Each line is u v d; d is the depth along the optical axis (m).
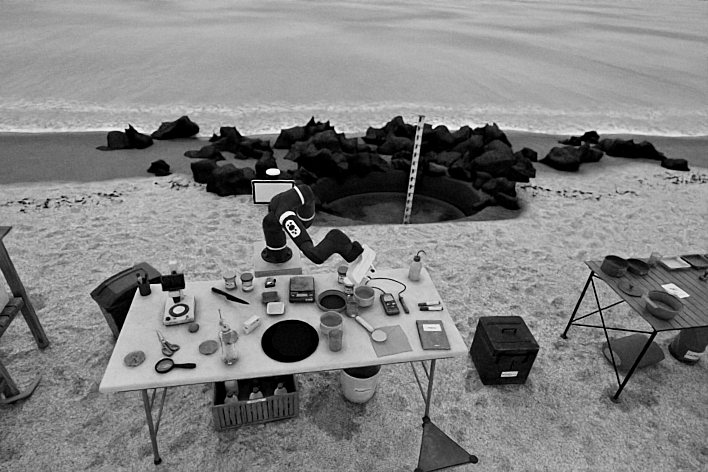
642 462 2.563
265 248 2.905
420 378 2.990
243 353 2.134
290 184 2.578
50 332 3.134
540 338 3.398
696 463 2.579
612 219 5.209
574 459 2.552
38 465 2.329
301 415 2.686
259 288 2.565
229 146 7.076
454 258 4.280
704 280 2.964
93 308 3.370
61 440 2.455
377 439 2.582
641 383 3.075
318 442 2.542
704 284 2.924
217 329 2.261
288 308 2.432
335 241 1.981
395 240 4.496
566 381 3.048
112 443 2.459
